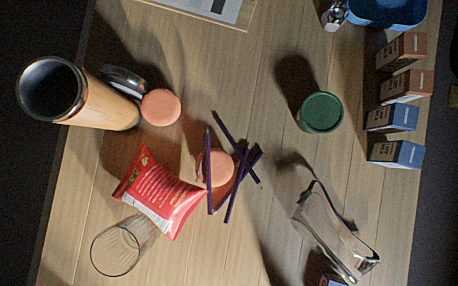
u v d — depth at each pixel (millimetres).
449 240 1233
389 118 333
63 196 392
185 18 410
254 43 408
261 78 404
